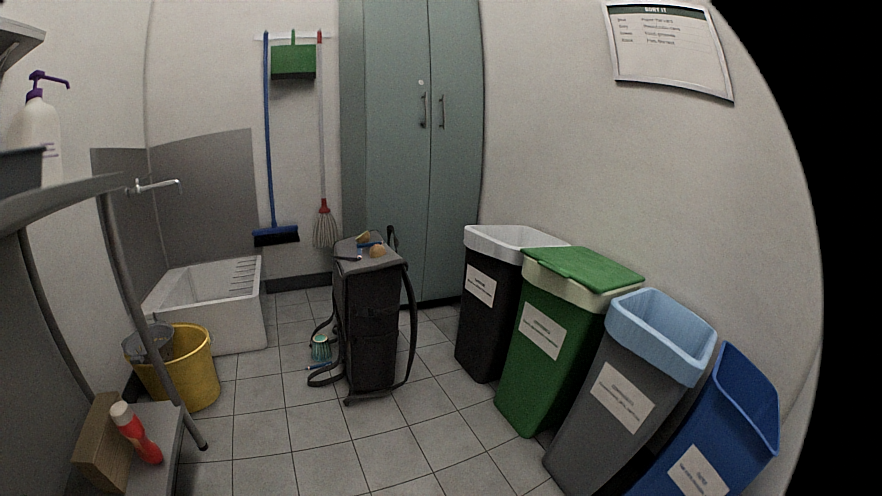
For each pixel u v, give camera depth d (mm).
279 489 717
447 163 1231
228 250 1631
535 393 757
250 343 1284
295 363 1235
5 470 198
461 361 1185
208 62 1066
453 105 1094
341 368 1206
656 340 354
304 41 1153
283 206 1611
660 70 273
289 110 1350
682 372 288
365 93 999
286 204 1610
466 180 1296
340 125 1444
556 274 618
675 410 470
